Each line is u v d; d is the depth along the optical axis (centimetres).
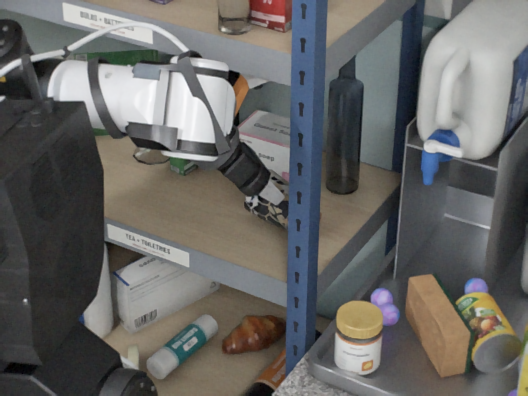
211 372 213.6
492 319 160.3
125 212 189.5
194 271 182.5
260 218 185.3
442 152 152.2
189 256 181.3
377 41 191.6
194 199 193.0
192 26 159.0
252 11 158.4
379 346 159.5
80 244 138.5
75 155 133.1
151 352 218.6
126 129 141.1
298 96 153.3
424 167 154.2
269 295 175.8
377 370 162.0
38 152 125.6
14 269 126.0
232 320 227.0
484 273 170.5
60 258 133.4
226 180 198.3
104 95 141.0
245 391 209.1
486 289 169.5
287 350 179.4
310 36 147.3
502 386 159.1
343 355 159.5
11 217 121.8
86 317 217.4
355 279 221.1
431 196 185.7
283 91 207.8
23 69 139.6
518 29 158.6
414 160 172.1
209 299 232.9
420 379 160.4
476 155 160.2
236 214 189.0
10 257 125.2
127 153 206.4
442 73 150.8
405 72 189.4
